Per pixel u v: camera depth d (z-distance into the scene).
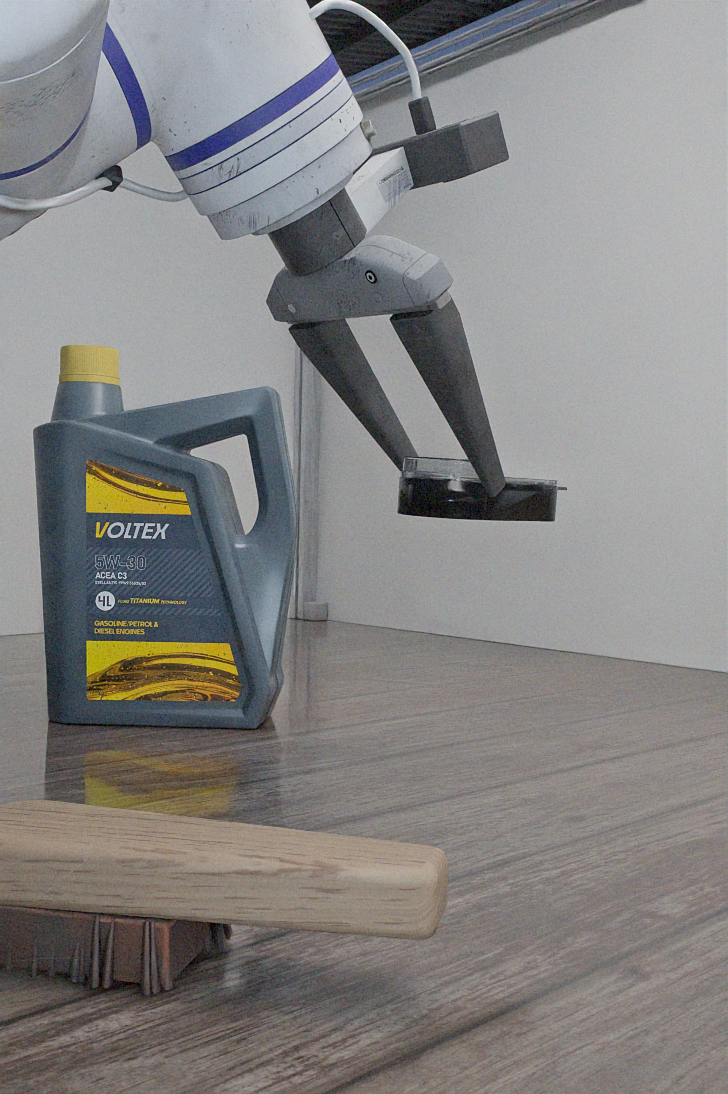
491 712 0.889
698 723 0.860
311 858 0.352
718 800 0.621
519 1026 0.339
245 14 0.484
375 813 0.578
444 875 0.356
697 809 0.601
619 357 1.257
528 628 1.360
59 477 0.796
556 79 1.322
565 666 1.181
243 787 0.628
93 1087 0.298
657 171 1.217
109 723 0.799
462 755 0.725
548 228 1.332
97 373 0.815
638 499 1.239
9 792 0.606
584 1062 0.317
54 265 1.387
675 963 0.390
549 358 1.332
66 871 0.360
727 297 1.155
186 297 1.524
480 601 1.420
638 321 1.237
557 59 1.321
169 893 0.354
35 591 1.386
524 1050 0.323
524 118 1.359
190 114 0.502
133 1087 0.298
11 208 0.436
